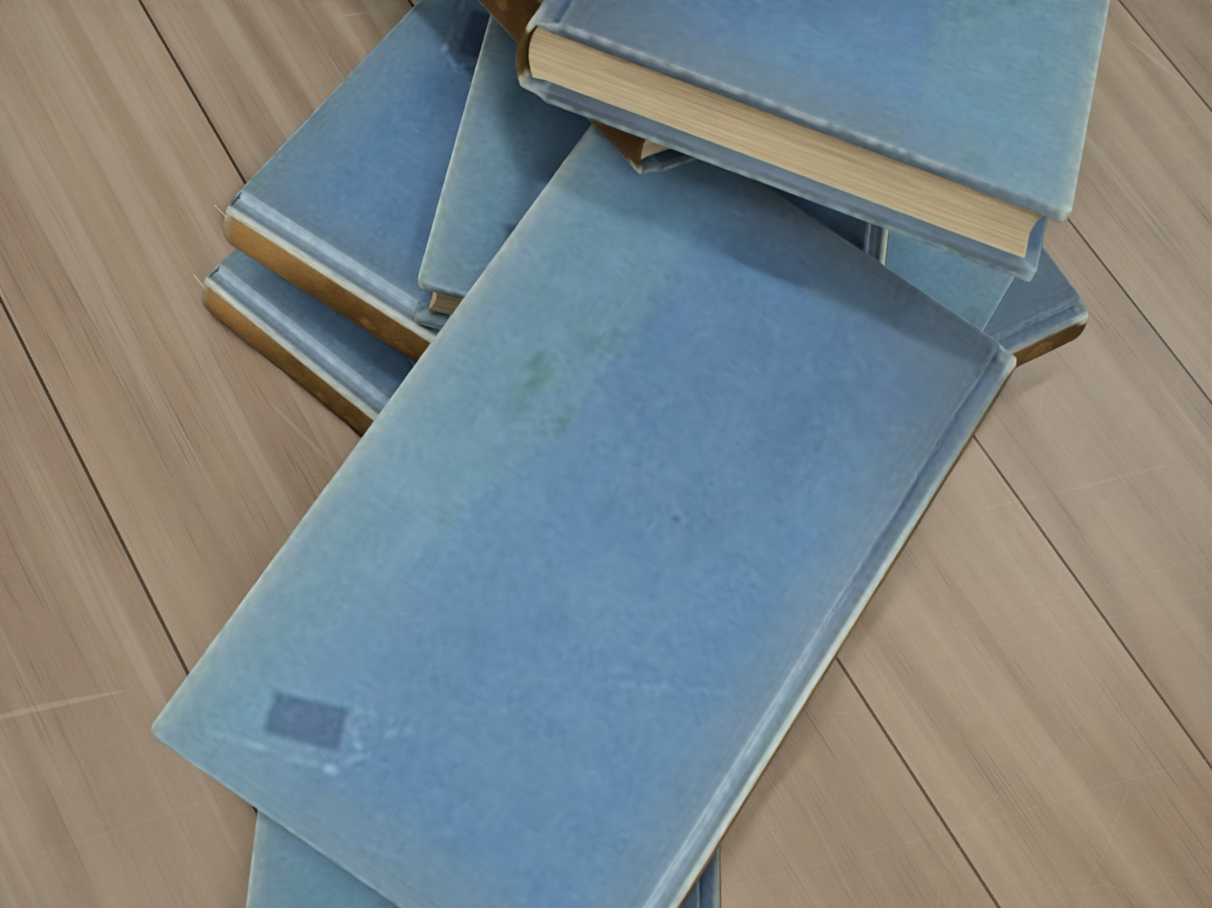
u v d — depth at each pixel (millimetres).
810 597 361
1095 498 491
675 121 336
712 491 364
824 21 342
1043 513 485
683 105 332
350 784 341
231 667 344
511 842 343
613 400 366
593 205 375
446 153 431
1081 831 442
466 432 360
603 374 367
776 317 374
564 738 349
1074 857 439
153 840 401
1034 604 471
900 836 433
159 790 407
